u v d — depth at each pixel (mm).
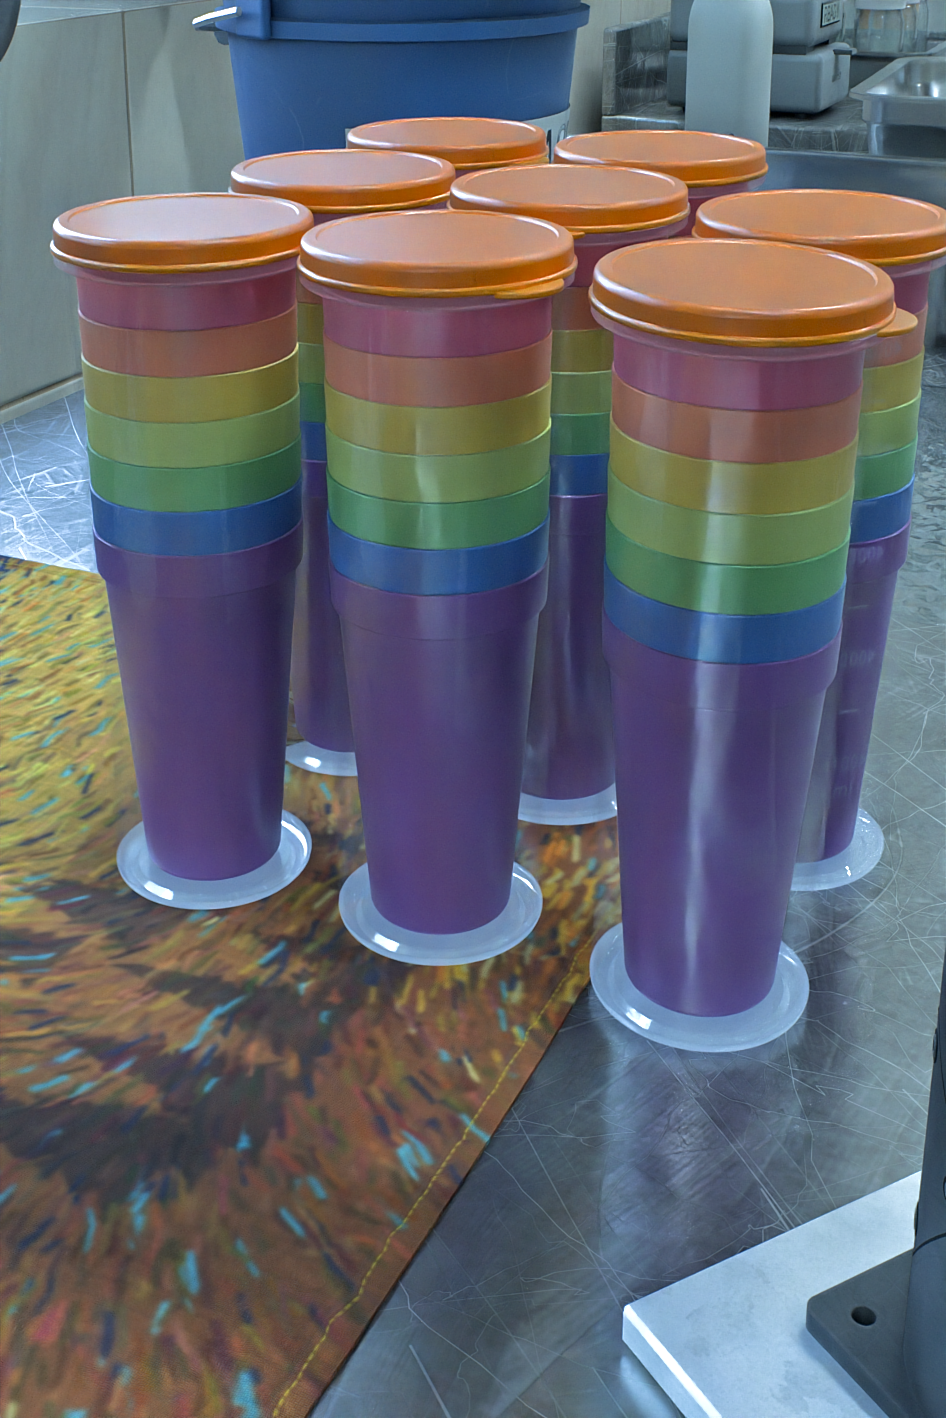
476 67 956
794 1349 385
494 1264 423
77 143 1249
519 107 981
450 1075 486
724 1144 462
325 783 638
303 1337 400
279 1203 440
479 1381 391
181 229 509
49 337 1247
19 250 1206
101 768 650
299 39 951
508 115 977
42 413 1071
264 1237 429
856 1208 424
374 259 467
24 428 1043
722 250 482
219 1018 510
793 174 1486
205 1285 415
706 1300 398
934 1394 357
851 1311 388
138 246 492
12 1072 488
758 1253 411
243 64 999
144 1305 410
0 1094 480
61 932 552
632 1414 382
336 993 521
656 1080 486
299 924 554
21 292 1213
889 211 540
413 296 463
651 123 2072
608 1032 506
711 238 492
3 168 1180
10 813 620
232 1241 428
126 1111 473
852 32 2566
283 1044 499
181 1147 460
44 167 1219
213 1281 416
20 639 758
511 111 978
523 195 556
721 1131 466
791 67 2028
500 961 535
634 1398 386
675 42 2083
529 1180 450
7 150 1182
